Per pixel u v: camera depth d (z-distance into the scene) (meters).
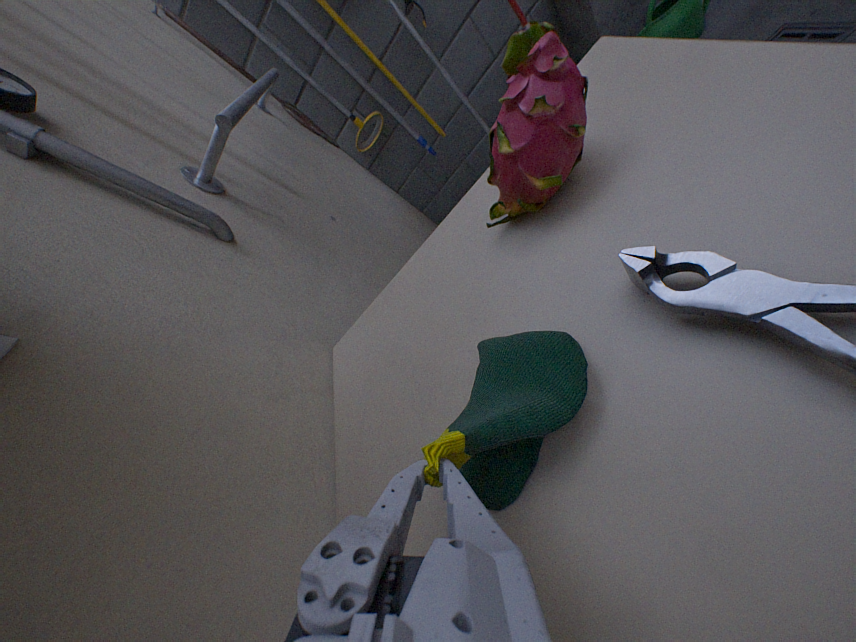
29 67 0.466
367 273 0.791
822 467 0.114
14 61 0.454
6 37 0.475
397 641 0.059
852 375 0.116
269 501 0.301
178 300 0.377
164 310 0.357
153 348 0.322
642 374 0.166
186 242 0.447
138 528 0.232
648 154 0.208
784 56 0.169
